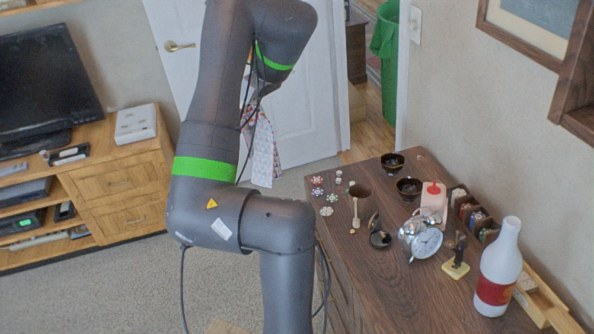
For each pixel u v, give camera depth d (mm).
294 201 760
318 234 1508
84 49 2171
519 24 924
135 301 2119
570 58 497
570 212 931
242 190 783
